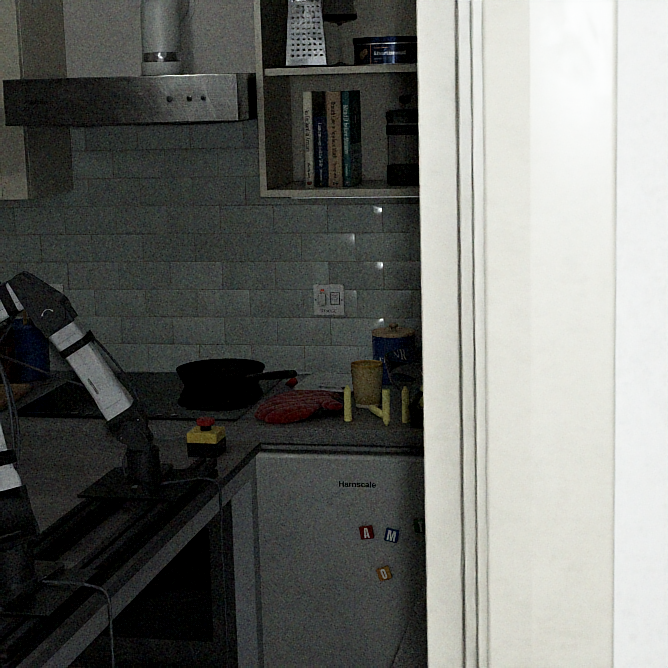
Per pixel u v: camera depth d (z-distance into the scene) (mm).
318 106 3728
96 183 4060
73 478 3002
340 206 3934
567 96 706
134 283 4090
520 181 719
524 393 737
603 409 729
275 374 3710
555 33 702
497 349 739
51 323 2682
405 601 3442
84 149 4049
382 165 3873
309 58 3660
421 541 3408
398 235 3916
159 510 2628
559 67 704
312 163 3676
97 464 3106
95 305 4127
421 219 876
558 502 743
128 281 4092
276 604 3509
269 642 3530
